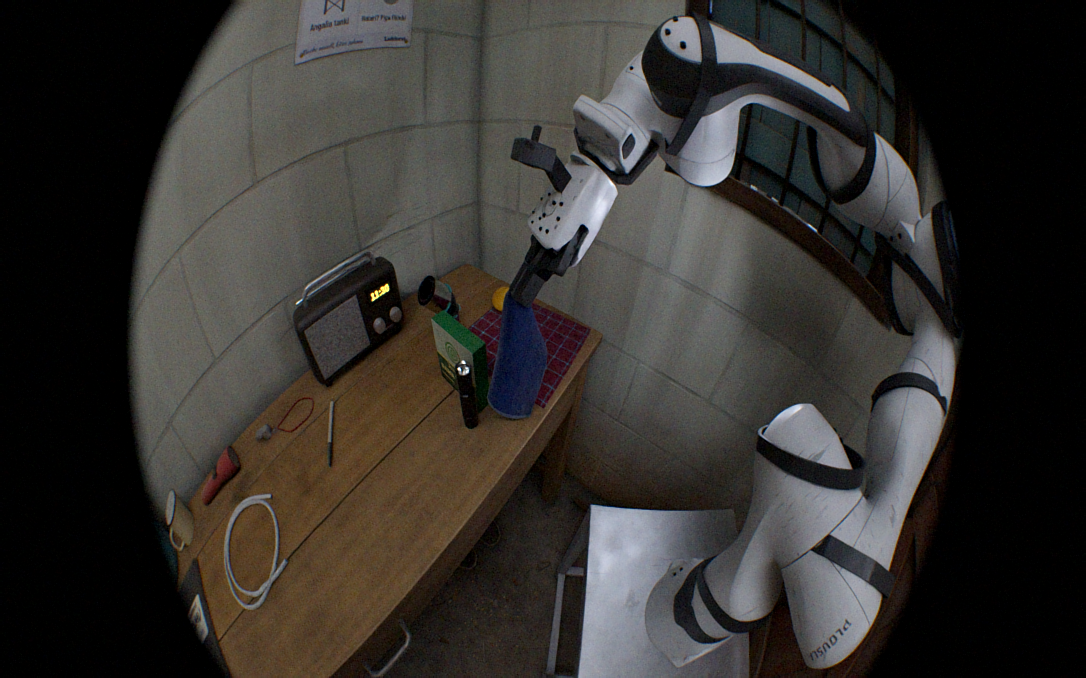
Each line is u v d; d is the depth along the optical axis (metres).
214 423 0.218
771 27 0.206
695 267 0.515
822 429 0.141
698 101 0.144
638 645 0.296
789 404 0.462
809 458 0.138
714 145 0.187
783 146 0.336
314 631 0.152
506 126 0.630
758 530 0.172
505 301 0.357
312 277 0.429
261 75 0.124
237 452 0.260
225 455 0.207
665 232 0.526
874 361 0.250
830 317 0.330
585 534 0.515
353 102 0.349
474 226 0.845
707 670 0.234
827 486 0.110
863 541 0.057
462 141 0.658
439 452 0.400
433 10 0.365
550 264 0.305
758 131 0.363
